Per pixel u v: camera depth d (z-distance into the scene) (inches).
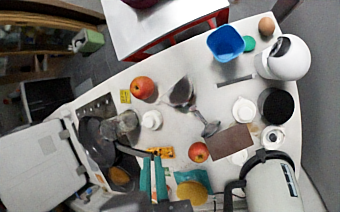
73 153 28.20
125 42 16.42
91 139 22.94
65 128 28.66
